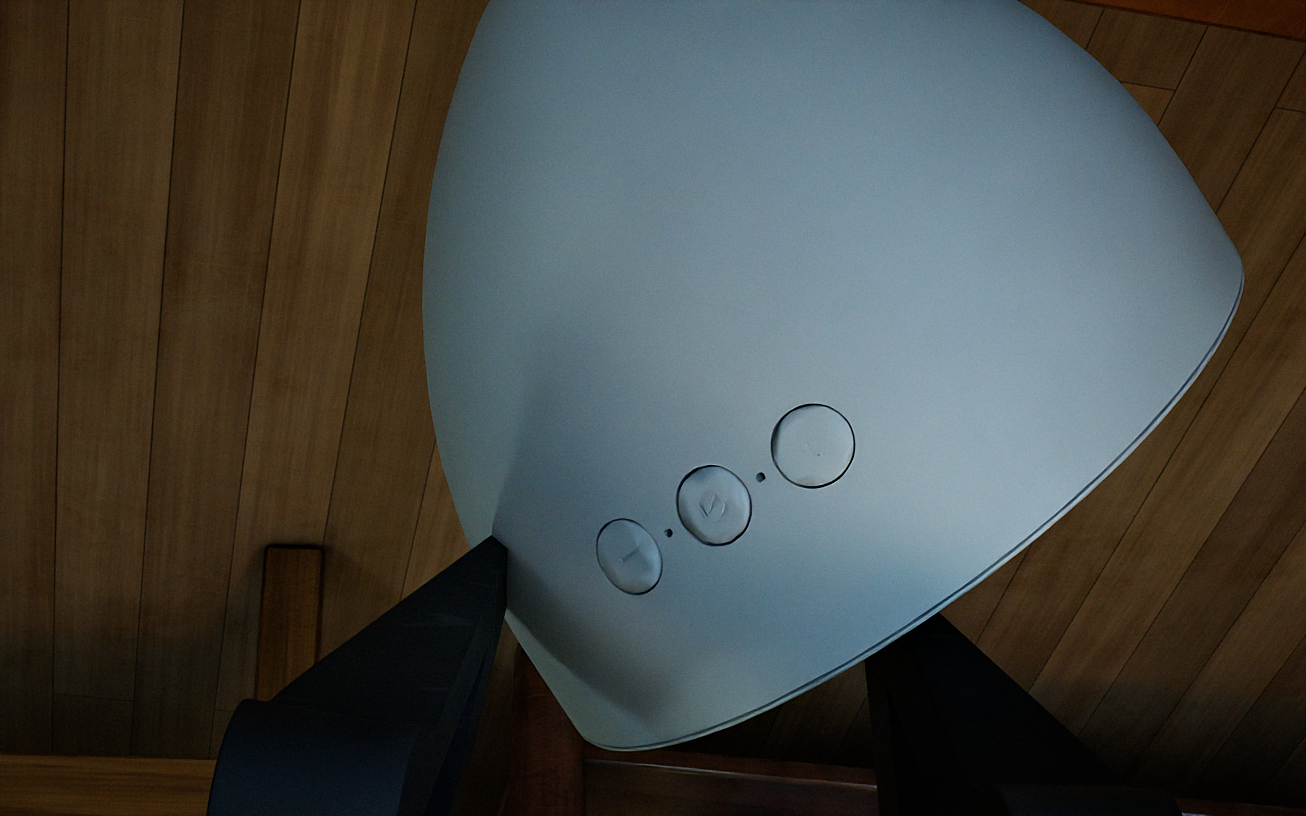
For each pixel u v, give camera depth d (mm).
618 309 268
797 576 262
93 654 1719
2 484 1559
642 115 272
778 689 267
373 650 259
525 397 277
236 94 1294
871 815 1585
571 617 282
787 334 260
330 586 1659
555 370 273
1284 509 1618
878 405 258
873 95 268
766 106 268
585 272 271
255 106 1301
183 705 1775
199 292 1418
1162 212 277
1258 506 1615
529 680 1544
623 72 276
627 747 289
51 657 1721
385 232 1382
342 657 256
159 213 1365
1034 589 1685
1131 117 286
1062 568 1666
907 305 259
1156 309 269
